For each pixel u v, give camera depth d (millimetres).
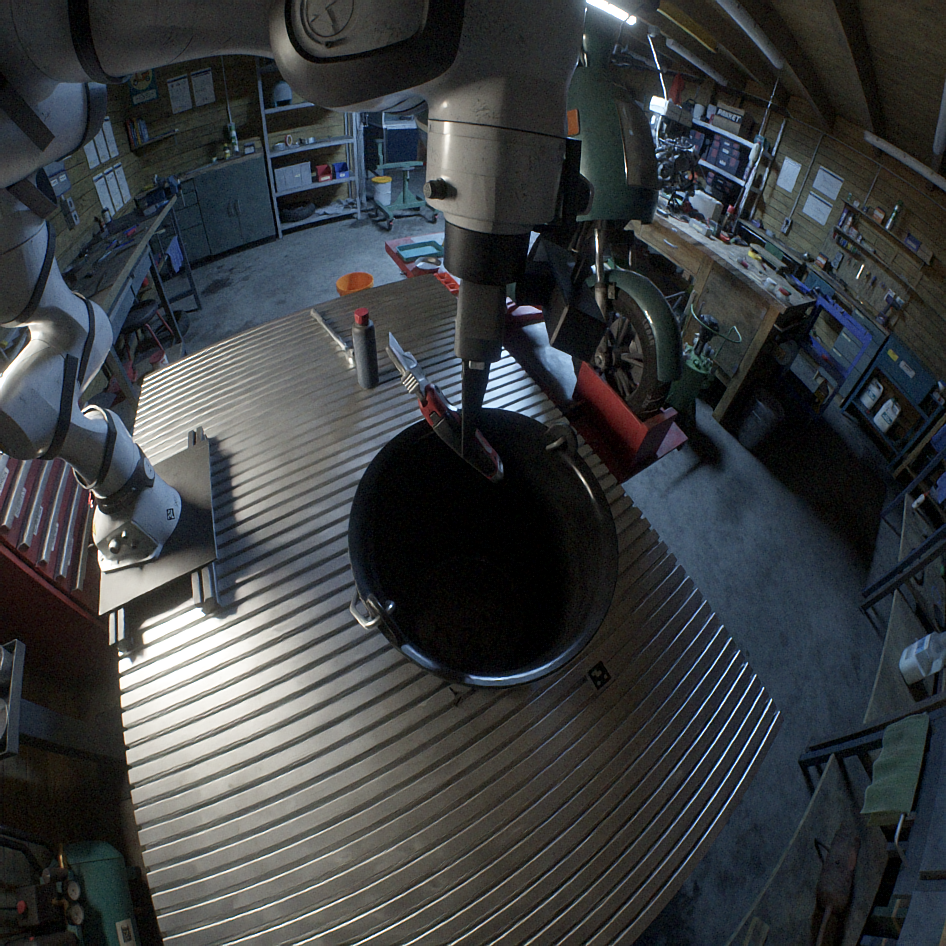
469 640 555
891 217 1666
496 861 376
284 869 340
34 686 638
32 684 632
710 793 416
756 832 812
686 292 2611
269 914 291
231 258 3102
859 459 2165
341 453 767
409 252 1947
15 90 84
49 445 297
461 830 406
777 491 1823
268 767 413
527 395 926
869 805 437
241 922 274
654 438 1062
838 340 2457
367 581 340
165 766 372
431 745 477
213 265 3020
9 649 443
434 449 489
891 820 360
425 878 363
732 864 761
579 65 800
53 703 698
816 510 1760
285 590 581
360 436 799
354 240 3309
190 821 337
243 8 149
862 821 607
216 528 629
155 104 2015
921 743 404
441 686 531
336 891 329
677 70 3146
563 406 1073
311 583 597
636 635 583
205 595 512
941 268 1422
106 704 880
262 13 157
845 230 2160
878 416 2196
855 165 1858
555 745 476
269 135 2890
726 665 556
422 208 4043
